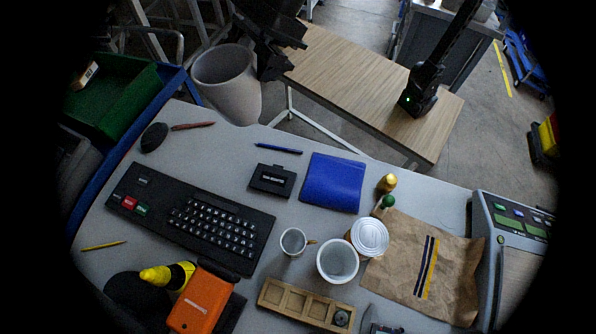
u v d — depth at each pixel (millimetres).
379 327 417
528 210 505
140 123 661
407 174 600
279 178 566
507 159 1706
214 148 621
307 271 480
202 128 653
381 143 1734
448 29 541
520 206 513
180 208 520
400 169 607
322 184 553
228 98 276
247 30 259
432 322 431
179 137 636
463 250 500
